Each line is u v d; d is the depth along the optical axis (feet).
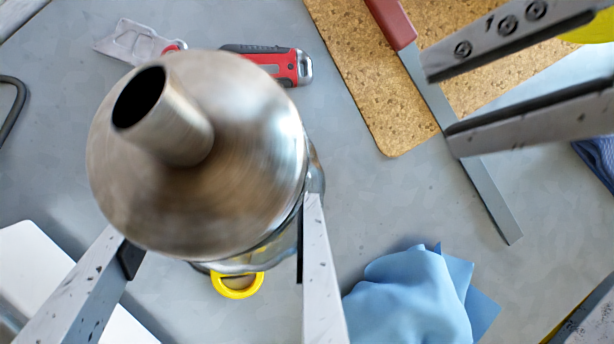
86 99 0.829
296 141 0.286
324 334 0.274
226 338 0.967
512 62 0.990
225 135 0.259
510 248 1.084
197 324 0.948
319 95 0.921
